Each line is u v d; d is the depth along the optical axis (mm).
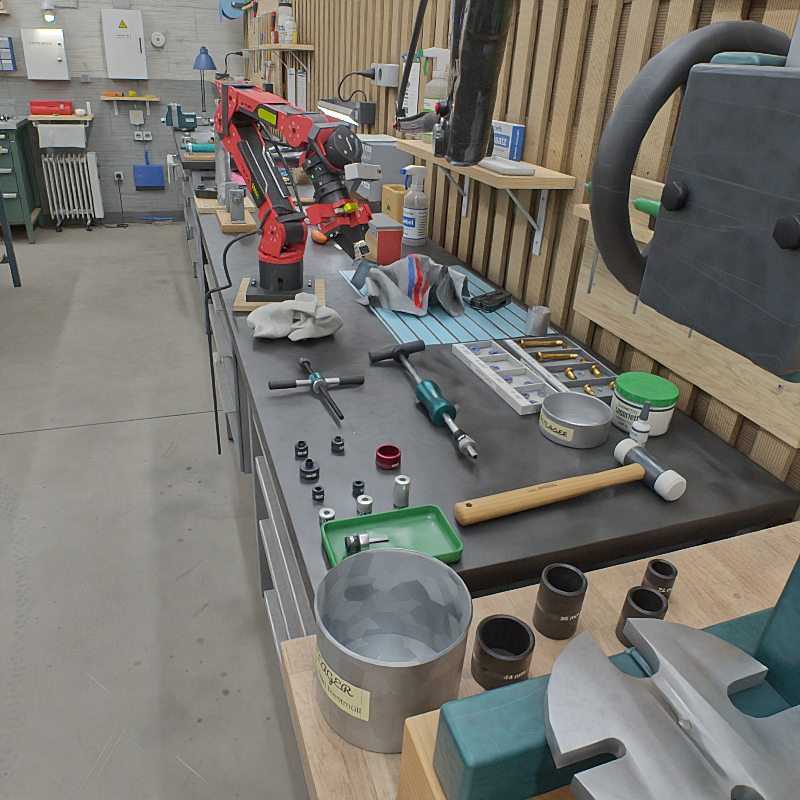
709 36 235
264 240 1314
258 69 4451
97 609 1760
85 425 2617
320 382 994
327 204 1138
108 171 5444
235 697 1545
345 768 492
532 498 756
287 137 1165
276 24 3673
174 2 5029
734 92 186
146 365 3142
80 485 2255
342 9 2542
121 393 2874
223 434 2617
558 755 334
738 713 355
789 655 375
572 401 977
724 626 433
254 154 1295
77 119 4894
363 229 1203
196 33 5185
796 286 174
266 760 1407
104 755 1388
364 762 498
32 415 2658
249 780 1364
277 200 1293
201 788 1340
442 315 1344
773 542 769
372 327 1266
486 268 1661
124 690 1539
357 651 590
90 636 1676
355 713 488
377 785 482
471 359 1116
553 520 754
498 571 689
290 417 933
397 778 488
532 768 359
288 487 782
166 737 1439
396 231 1608
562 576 631
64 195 5217
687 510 785
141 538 2031
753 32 238
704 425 988
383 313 1336
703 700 362
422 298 1357
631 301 1062
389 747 500
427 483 806
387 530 716
